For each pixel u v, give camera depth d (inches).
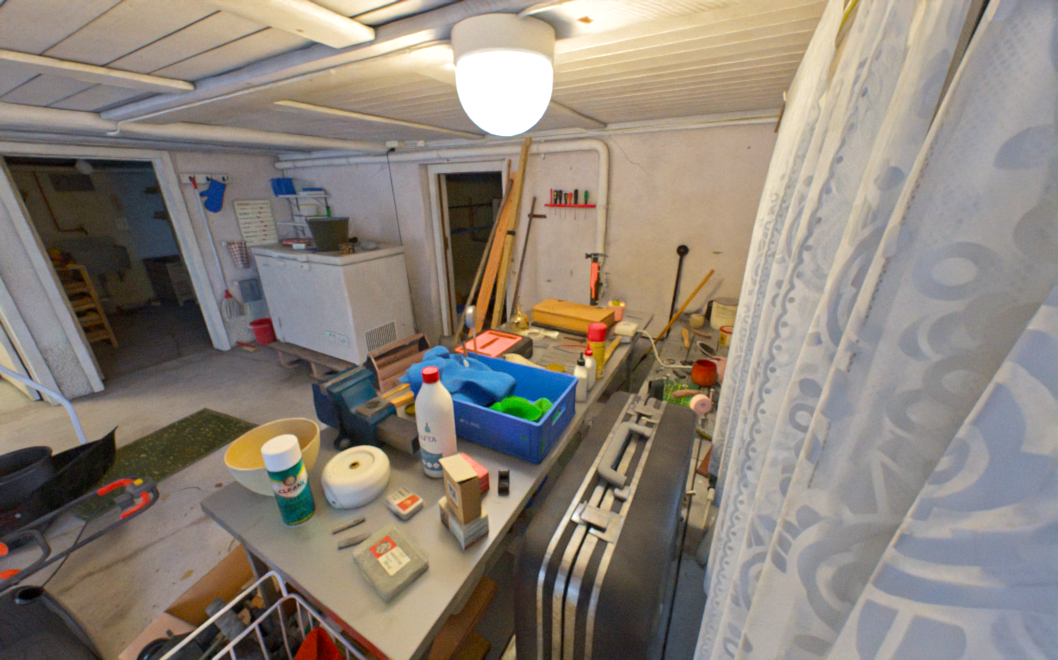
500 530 29.72
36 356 108.96
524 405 40.09
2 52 37.81
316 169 149.04
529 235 111.42
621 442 26.28
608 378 52.97
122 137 101.32
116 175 202.15
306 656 27.04
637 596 17.40
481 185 198.88
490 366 48.67
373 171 134.27
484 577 50.05
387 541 27.79
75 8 29.82
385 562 26.24
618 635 17.27
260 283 158.79
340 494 31.08
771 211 24.40
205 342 159.16
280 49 39.48
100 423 104.53
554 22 30.68
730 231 85.74
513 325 69.96
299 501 29.71
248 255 153.24
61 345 113.32
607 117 82.06
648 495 22.84
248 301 153.70
